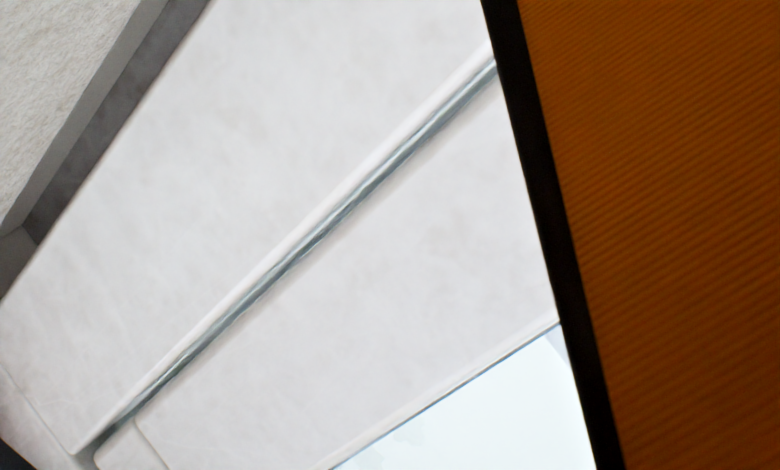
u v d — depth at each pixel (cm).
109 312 49.4
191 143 41.7
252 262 42.3
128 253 46.8
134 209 45.4
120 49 51.4
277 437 46.5
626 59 5.1
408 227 37.5
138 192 44.8
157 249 45.5
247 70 38.4
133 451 53.9
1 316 55.4
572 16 5.5
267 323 44.0
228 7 37.8
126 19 40.2
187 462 51.4
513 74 5.8
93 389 52.8
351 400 42.7
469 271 36.7
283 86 37.7
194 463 51.1
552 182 5.2
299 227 40.0
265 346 44.6
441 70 33.5
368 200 38.3
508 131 33.6
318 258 40.8
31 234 64.9
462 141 34.8
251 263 42.3
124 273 47.6
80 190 47.2
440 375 39.3
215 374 47.4
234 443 48.5
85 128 57.8
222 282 43.8
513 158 33.9
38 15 34.4
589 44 5.3
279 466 47.2
